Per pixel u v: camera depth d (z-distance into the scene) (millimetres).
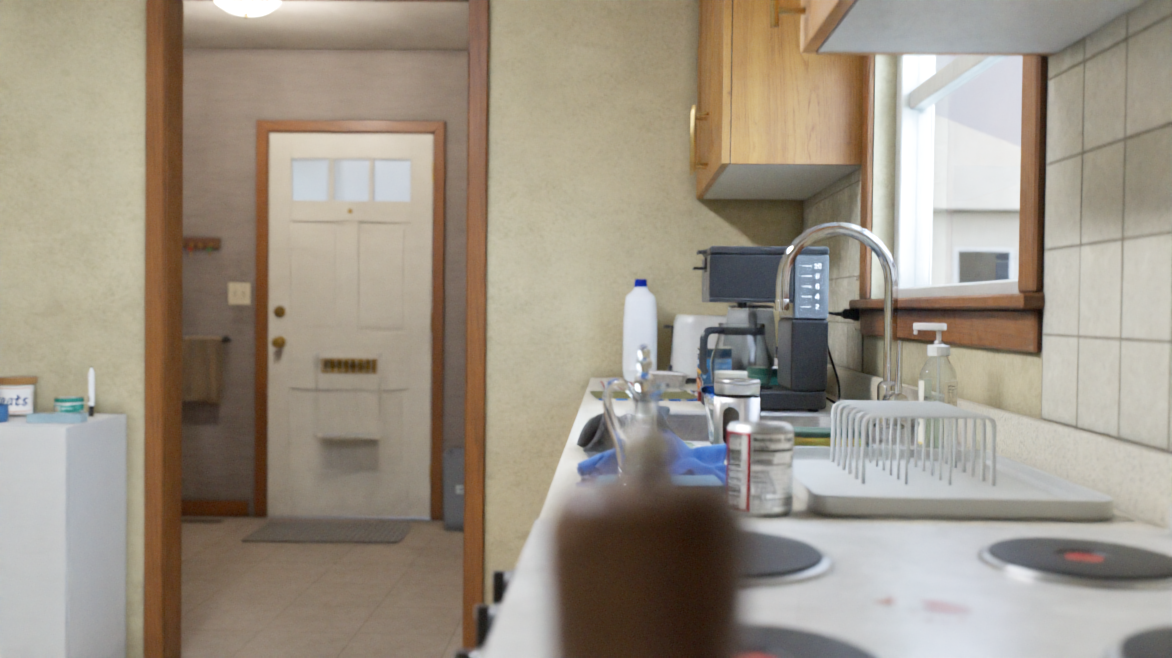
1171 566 844
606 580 228
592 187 3245
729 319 2851
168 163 3289
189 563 4702
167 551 3317
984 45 1337
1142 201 1139
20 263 3298
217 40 5511
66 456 2942
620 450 246
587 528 231
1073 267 1310
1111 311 1207
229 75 5701
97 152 3285
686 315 3049
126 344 3294
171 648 3356
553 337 3258
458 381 5700
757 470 1084
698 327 3033
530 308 3258
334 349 5716
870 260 2364
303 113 5694
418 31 5284
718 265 2219
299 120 5683
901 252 2317
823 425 2146
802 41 1380
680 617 227
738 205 3234
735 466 1098
